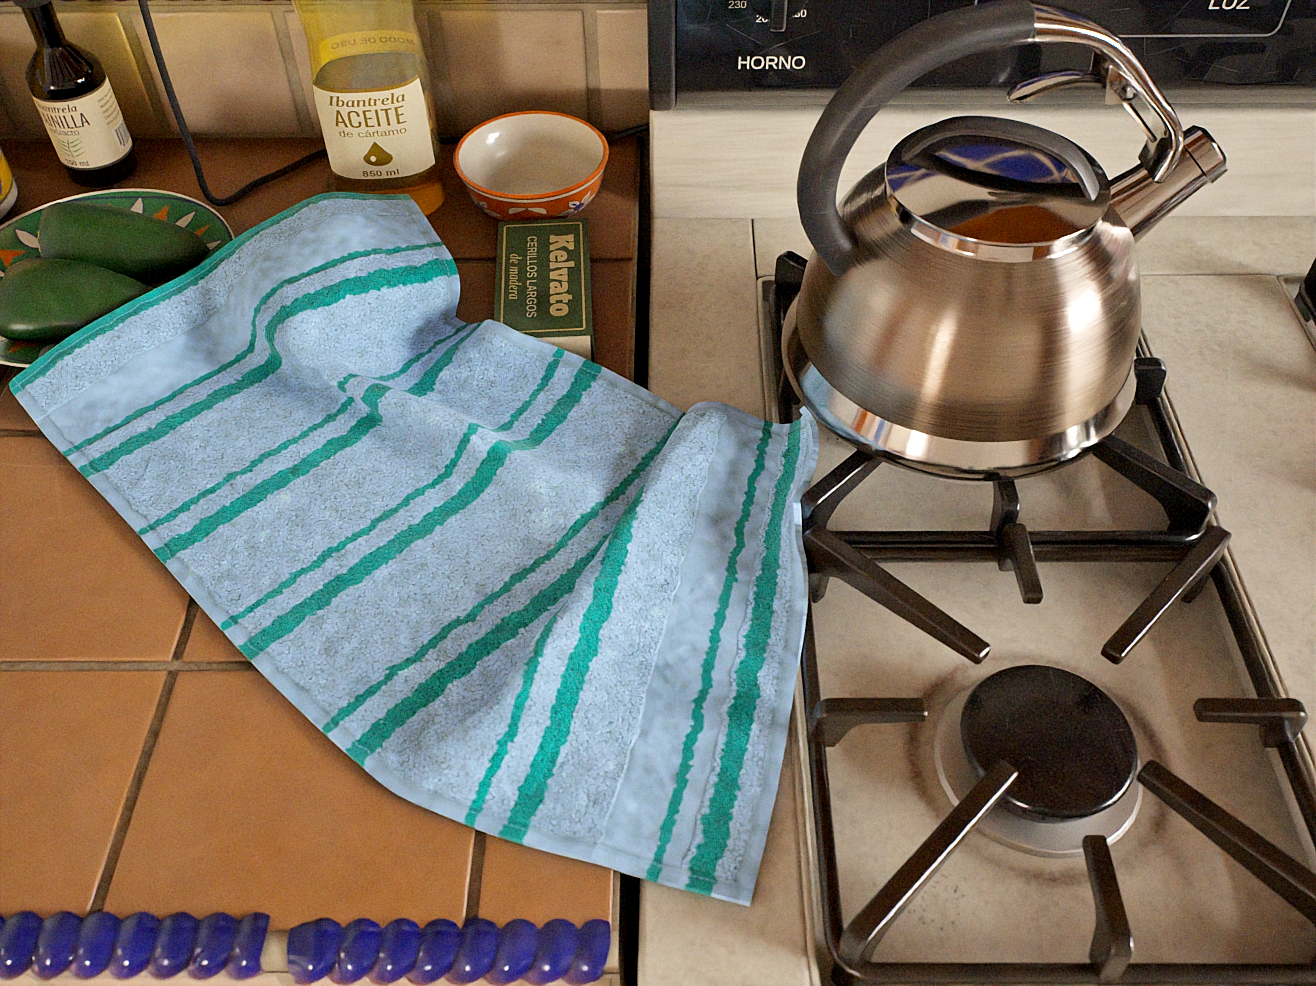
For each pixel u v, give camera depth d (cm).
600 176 83.5
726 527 67.0
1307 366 76.3
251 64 89.2
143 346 74.4
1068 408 63.4
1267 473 70.2
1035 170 61.5
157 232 79.5
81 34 87.4
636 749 57.6
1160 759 60.2
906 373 62.7
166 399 73.7
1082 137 83.9
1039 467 64.9
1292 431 72.5
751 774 57.1
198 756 57.9
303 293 73.0
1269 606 63.8
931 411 63.3
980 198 60.2
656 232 86.3
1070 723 58.5
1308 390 74.8
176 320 75.6
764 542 66.3
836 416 67.0
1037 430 63.7
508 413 72.8
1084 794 56.1
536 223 81.8
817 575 64.9
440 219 86.6
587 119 92.5
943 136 61.6
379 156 81.9
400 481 69.1
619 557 63.4
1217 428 72.7
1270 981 50.4
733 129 83.6
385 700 59.4
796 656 61.0
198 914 52.7
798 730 59.2
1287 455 71.1
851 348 64.4
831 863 53.8
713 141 84.3
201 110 92.1
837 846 57.4
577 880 53.6
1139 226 64.6
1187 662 64.1
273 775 57.2
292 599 63.6
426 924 52.3
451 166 91.1
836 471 66.3
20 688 60.5
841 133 57.8
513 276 78.0
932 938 54.4
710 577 64.9
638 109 91.9
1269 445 71.7
